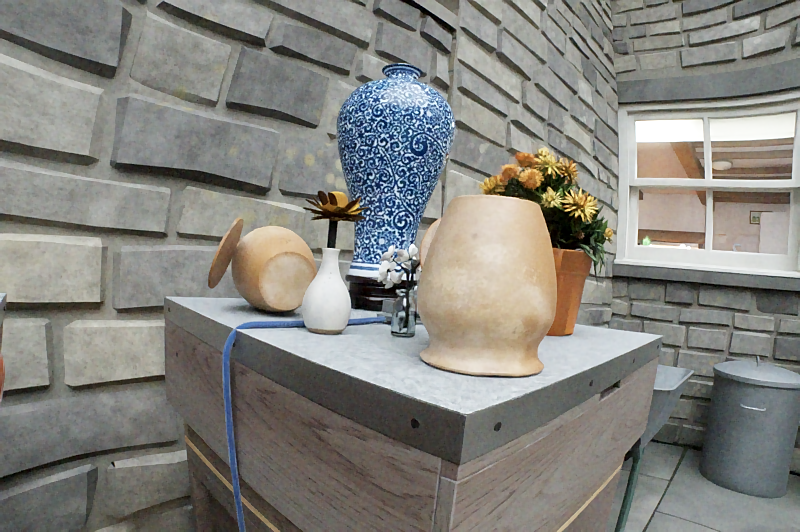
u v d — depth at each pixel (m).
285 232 0.500
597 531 0.549
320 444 0.285
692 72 2.217
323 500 0.284
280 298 0.467
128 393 0.692
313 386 0.289
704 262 2.274
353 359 0.309
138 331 0.697
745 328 2.012
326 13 0.942
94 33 0.583
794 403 1.545
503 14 1.506
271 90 0.864
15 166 0.533
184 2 0.685
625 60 2.504
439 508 0.216
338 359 0.303
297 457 0.305
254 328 0.388
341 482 0.270
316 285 0.399
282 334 0.376
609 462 0.441
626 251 2.568
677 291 2.300
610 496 0.565
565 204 0.519
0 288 0.526
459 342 0.295
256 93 0.838
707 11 2.141
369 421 0.252
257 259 0.458
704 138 2.221
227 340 0.367
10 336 0.544
